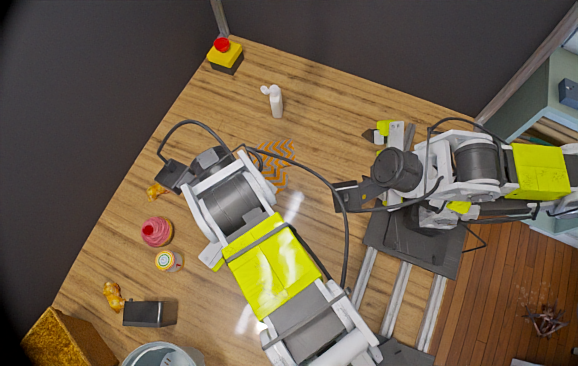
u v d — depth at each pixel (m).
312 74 0.812
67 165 0.517
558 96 0.713
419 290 0.604
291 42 0.796
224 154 0.404
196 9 0.708
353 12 0.637
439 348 1.310
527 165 0.369
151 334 0.558
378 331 0.573
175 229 0.642
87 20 0.451
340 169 0.705
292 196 0.677
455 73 0.668
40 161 0.458
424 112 0.772
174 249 0.626
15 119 0.390
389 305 0.577
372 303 0.593
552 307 1.373
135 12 0.540
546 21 0.474
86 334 0.504
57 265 0.559
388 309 0.572
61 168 0.506
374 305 0.592
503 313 1.368
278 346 0.228
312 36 0.748
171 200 0.667
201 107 0.764
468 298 1.397
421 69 0.701
